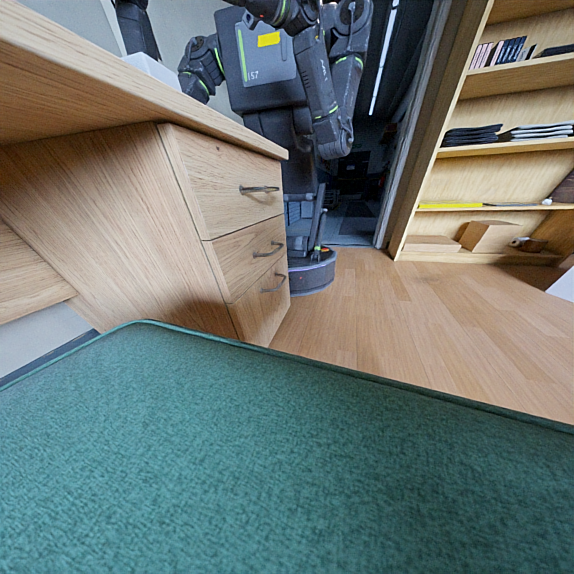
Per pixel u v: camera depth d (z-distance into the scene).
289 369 0.139
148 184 0.266
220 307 0.417
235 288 0.401
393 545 0.068
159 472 0.090
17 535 0.075
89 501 0.083
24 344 0.576
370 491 0.080
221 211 0.320
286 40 0.517
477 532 0.069
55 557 0.070
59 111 0.182
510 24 0.895
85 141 0.248
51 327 0.626
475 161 1.222
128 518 0.078
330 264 0.942
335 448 0.094
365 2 0.461
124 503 0.082
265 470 0.088
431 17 1.016
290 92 0.582
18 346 0.565
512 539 0.067
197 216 0.282
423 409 0.110
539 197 1.260
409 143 1.251
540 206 1.046
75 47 0.124
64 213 0.344
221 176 0.308
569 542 0.066
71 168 0.279
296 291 0.939
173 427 0.107
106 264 0.416
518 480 0.080
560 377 0.552
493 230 1.201
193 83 0.591
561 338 0.686
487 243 1.257
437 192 1.373
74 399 0.124
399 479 0.083
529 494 0.076
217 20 0.522
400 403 0.113
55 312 0.629
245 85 0.593
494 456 0.088
